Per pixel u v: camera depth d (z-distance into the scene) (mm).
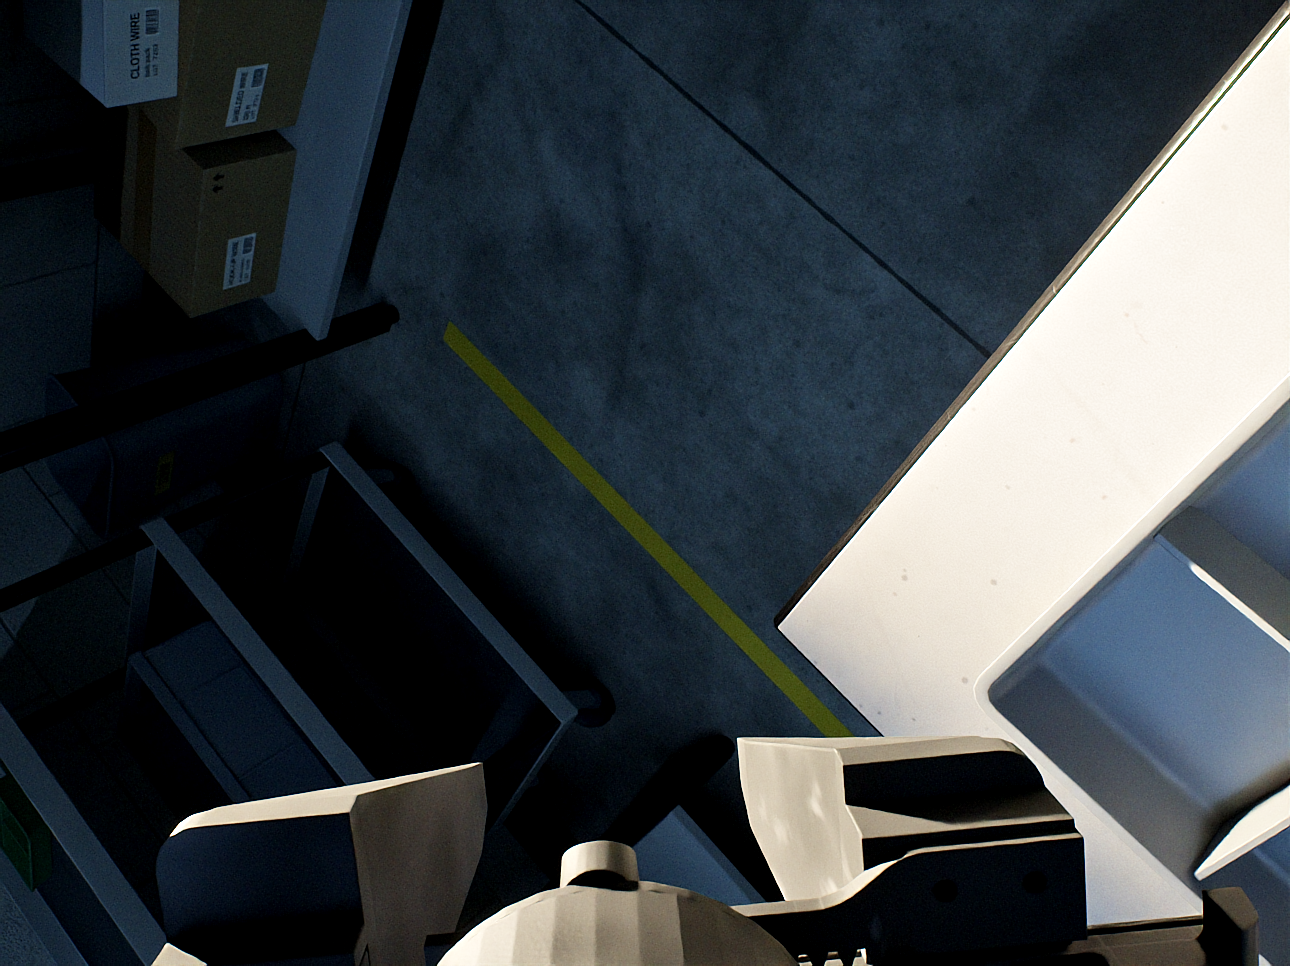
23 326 2267
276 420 2455
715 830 1994
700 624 1822
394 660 2235
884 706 470
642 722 2016
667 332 1638
